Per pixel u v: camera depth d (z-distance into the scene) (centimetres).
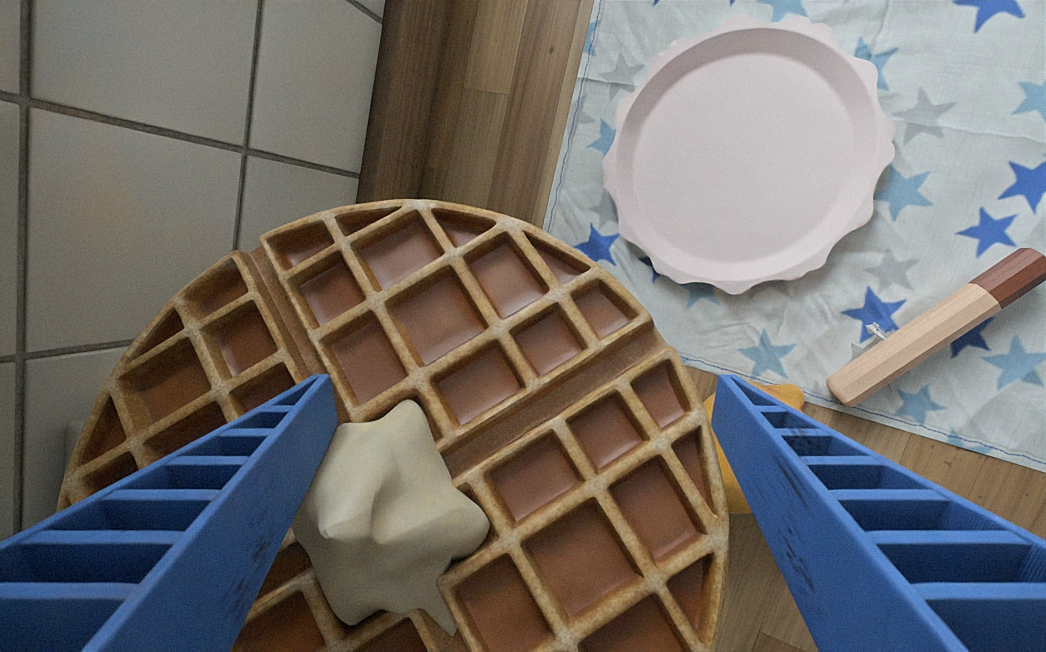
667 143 38.0
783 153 35.4
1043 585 6.9
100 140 24.2
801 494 9.2
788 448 10.0
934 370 34.1
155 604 6.9
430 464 13.3
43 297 23.9
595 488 13.4
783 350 37.1
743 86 35.8
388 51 38.7
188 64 26.8
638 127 38.3
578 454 13.6
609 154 38.3
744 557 40.0
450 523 12.7
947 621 6.9
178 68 26.4
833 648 8.3
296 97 33.2
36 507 26.1
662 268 38.0
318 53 33.8
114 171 25.1
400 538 12.0
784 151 35.4
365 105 39.0
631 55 38.3
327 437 13.0
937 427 34.4
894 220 33.9
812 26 32.9
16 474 25.1
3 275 22.3
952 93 32.0
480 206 44.1
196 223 29.6
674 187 38.2
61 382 25.5
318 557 12.4
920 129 32.8
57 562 7.9
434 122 44.6
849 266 35.1
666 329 39.8
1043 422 32.4
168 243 28.5
